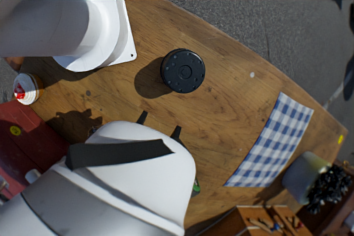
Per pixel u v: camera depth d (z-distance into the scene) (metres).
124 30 0.229
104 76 0.268
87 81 0.270
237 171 0.202
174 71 0.194
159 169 0.055
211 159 0.220
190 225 0.184
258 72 0.231
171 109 0.246
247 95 0.229
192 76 0.190
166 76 0.194
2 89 1.134
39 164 0.161
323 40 0.773
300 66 0.813
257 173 0.189
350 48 0.628
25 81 0.240
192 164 0.065
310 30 0.824
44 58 0.288
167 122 0.244
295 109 0.199
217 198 0.196
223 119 0.230
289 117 0.200
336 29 0.729
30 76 0.258
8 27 0.066
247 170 0.197
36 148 0.189
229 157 0.214
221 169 0.212
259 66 0.232
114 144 0.058
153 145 0.067
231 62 0.242
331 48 0.732
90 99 0.266
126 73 0.264
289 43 0.860
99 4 0.203
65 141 0.253
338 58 0.685
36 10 0.082
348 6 0.680
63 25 0.109
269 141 0.202
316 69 0.763
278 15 0.902
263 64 0.231
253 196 0.174
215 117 0.233
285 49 0.862
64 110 0.269
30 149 0.178
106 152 0.052
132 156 0.055
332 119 0.153
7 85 1.129
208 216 0.184
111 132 0.077
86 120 0.261
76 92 0.271
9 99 1.110
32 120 0.245
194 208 0.199
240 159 0.209
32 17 0.080
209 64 0.247
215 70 0.244
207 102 0.239
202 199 0.202
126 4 0.279
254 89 0.228
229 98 0.234
